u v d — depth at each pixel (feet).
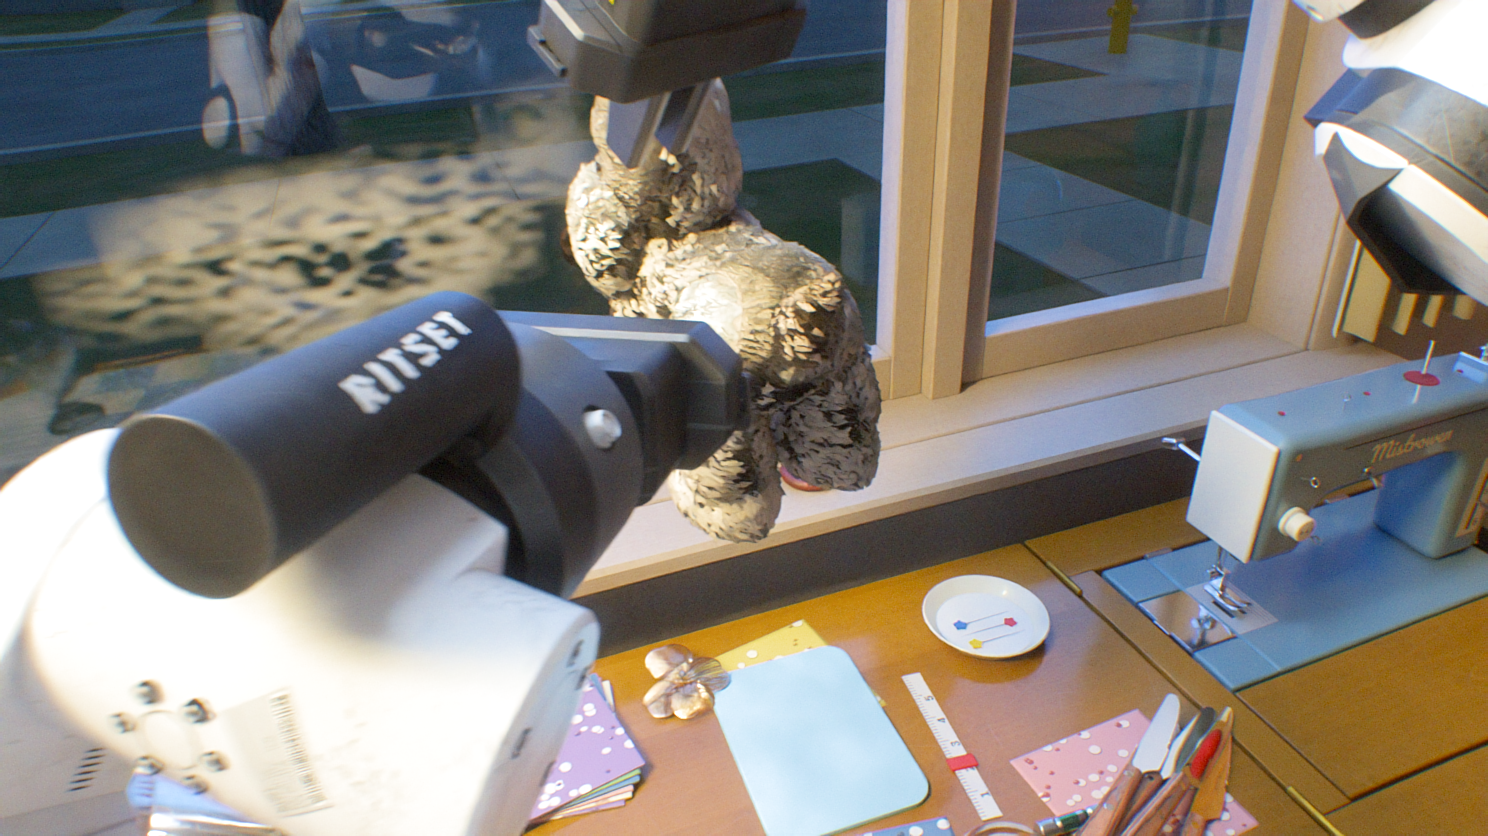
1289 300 3.821
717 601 3.355
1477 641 2.736
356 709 0.578
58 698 0.605
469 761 0.571
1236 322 4.032
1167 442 2.992
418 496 0.723
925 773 2.436
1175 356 3.799
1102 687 2.664
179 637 0.588
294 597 0.605
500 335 0.770
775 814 2.332
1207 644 2.795
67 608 0.593
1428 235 0.799
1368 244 0.833
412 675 0.588
